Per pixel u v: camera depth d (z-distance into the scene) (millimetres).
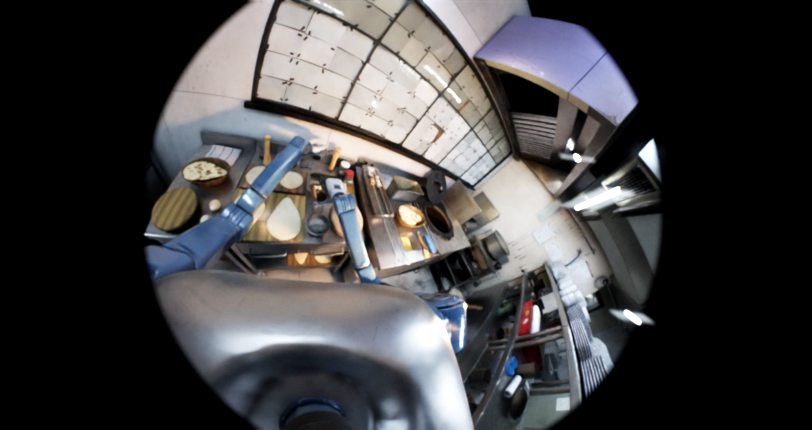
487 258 1761
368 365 62
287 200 645
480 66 649
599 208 605
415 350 81
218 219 211
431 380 66
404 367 67
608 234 538
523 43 344
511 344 515
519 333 596
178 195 209
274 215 557
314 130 788
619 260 430
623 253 385
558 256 1325
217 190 398
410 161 1380
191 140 311
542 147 1201
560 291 662
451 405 54
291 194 705
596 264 871
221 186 421
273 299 66
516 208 1895
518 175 1873
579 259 1078
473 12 337
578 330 273
